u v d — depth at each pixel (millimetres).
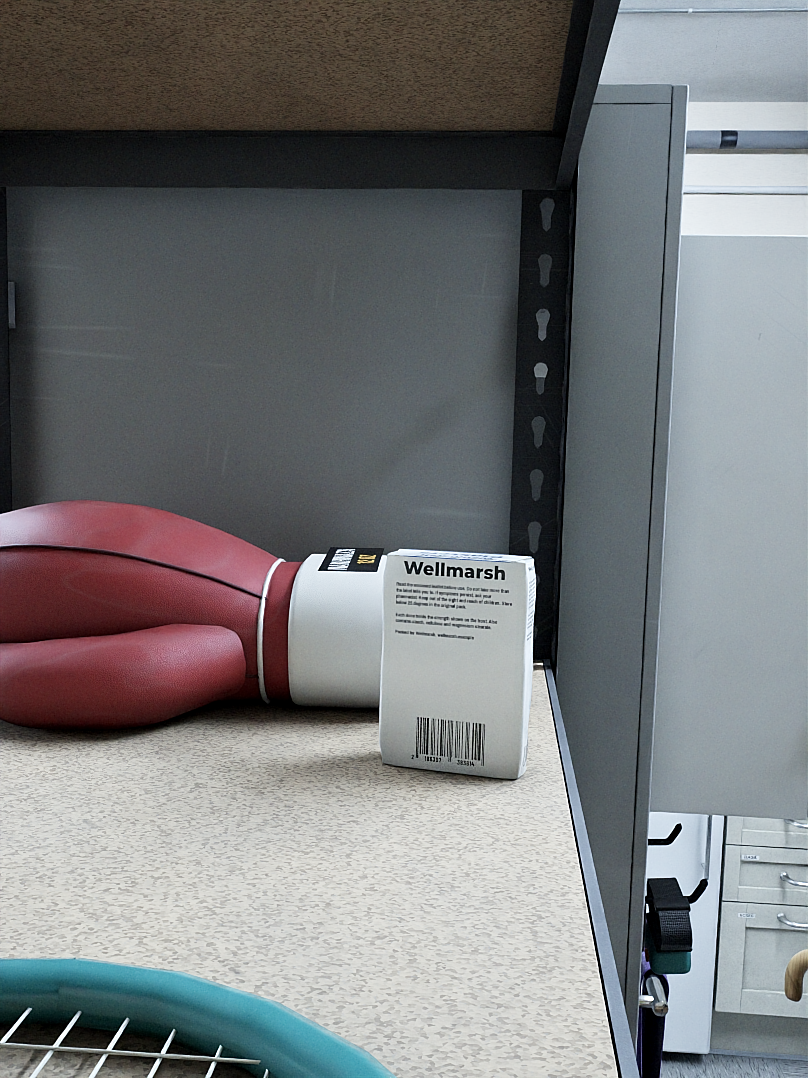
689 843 2381
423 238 727
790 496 768
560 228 693
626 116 706
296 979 291
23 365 763
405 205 726
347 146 696
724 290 756
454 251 726
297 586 557
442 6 484
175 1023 251
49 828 396
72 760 477
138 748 498
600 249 717
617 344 723
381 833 400
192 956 303
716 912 2395
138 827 399
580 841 397
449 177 692
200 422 756
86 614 531
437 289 730
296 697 559
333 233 732
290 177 701
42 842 383
